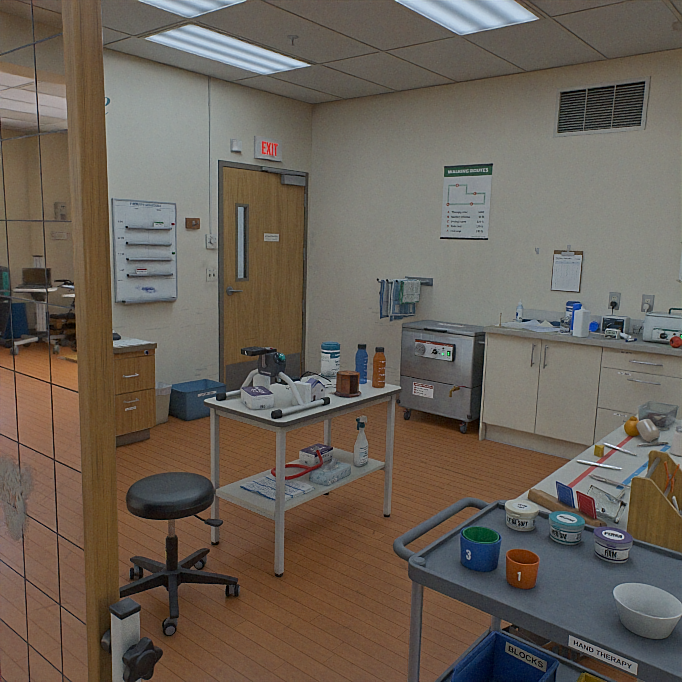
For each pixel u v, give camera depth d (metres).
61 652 0.857
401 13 3.794
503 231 5.269
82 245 0.697
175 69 5.161
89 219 0.696
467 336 4.967
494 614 1.193
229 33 4.246
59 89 0.711
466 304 5.556
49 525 0.843
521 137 5.091
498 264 5.328
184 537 3.245
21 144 0.781
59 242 0.748
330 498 3.776
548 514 1.569
